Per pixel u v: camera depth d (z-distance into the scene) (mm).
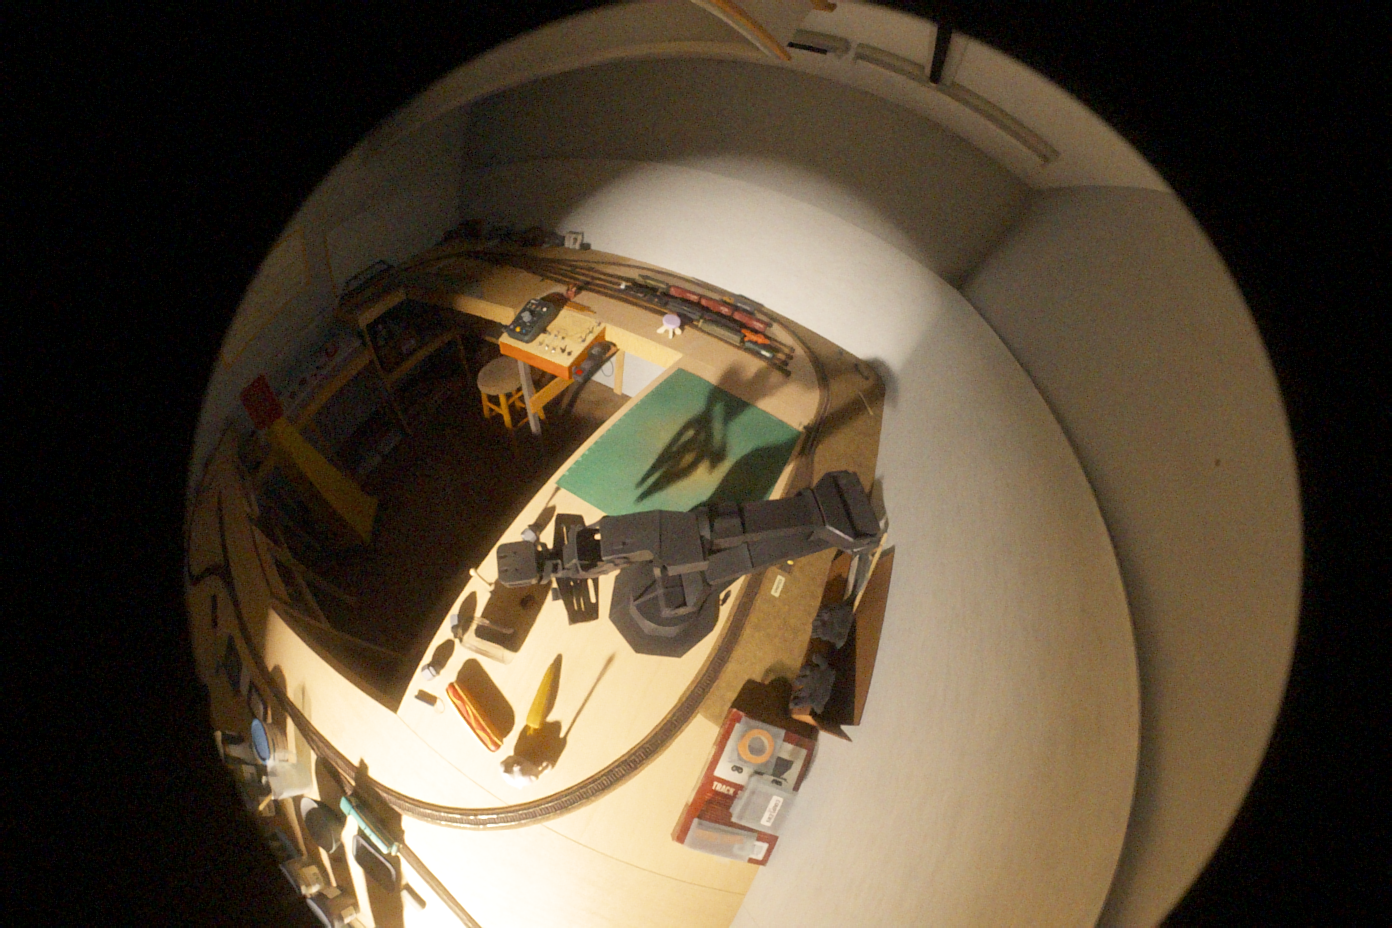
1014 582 336
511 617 520
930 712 368
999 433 473
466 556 1406
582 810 418
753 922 341
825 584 768
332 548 1014
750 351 1121
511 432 1549
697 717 559
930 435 749
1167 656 113
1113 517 224
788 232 1033
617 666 554
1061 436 318
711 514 362
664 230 1147
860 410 1182
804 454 937
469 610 493
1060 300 355
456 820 310
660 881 392
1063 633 235
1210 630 71
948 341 850
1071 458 293
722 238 1135
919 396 926
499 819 348
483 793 363
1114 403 235
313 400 589
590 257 1220
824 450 989
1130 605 175
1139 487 190
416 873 200
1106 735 136
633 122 611
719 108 544
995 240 697
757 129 628
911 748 360
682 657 600
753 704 600
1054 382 370
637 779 476
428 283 824
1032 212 436
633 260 1301
